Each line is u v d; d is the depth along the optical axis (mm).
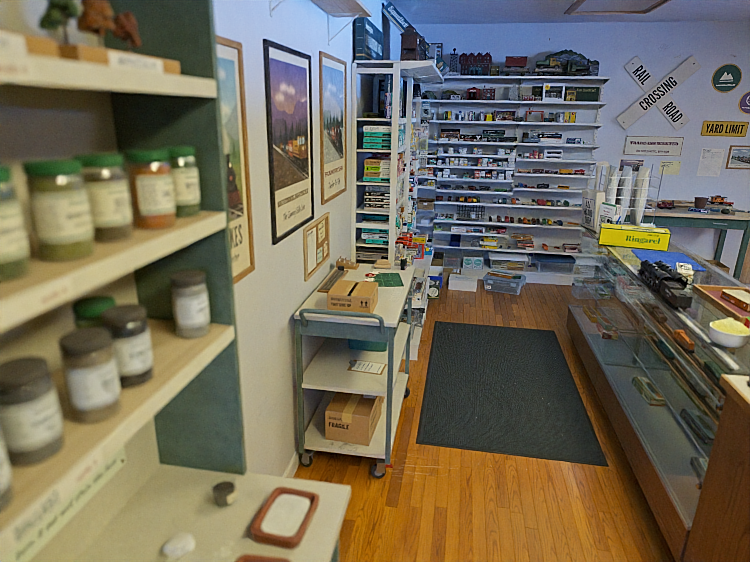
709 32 4945
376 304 2453
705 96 5112
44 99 886
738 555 1600
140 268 1160
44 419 690
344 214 3339
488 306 4886
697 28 4952
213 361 1202
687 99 5147
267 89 1893
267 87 1891
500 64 5345
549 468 2652
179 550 1046
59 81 620
